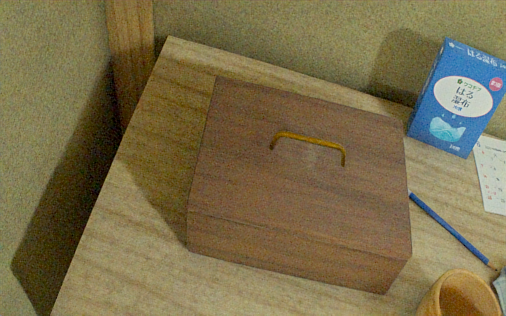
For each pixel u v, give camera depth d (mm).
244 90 559
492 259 576
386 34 648
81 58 681
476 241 589
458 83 586
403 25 631
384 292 525
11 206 557
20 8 495
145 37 746
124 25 739
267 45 715
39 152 606
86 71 708
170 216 556
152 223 547
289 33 690
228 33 718
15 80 515
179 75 686
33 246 635
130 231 538
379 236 470
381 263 482
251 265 529
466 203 621
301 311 510
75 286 493
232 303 506
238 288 517
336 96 702
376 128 553
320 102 564
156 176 584
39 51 556
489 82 568
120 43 768
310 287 527
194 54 715
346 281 520
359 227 473
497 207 622
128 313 485
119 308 486
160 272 515
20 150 556
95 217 542
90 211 839
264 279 526
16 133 539
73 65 659
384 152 533
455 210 612
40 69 567
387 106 705
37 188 619
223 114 534
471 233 595
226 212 465
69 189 728
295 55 715
